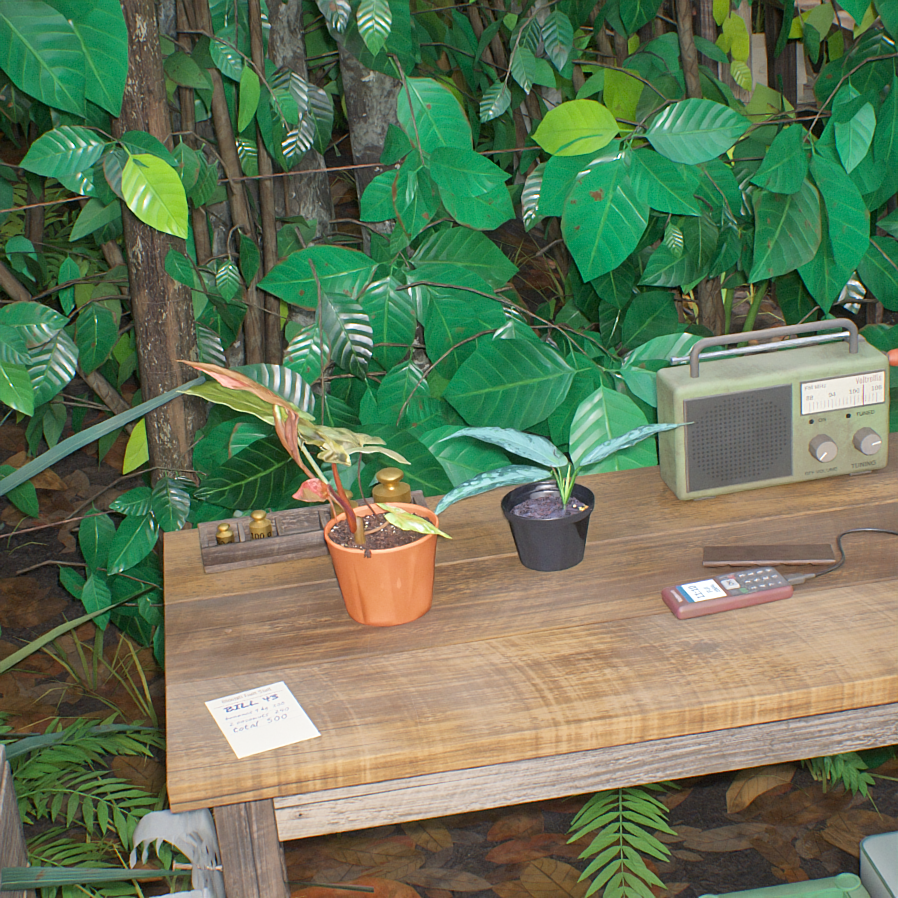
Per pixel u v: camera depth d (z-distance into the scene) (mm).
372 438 1667
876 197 2550
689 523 1808
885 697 1508
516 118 4206
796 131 2290
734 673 1528
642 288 2786
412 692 1542
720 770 1586
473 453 2456
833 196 2398
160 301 2566
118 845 2742
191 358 2619
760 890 2005
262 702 1544
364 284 2542
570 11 2670
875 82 2731
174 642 1662
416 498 1860
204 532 1824
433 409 2515
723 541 1764
